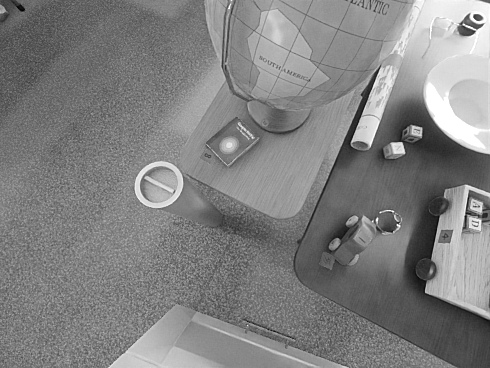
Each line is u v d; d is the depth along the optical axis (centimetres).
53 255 91.7
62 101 110.1
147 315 86.1
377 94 57.8
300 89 29.3
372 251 52.1
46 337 84.2
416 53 66.5
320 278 50.5
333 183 56.2
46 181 99.7
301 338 84.2
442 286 44.4
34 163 101.8
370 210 54.5
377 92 58.1
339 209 54.6
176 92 111.5
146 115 108.2
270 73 28.0
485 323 48.3
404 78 64.2
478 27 67.2
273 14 22.8
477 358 46.6
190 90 111.8
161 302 87.3
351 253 48.5
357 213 54.3
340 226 53.5
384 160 57.8
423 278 47.9
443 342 47.4
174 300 87.5
